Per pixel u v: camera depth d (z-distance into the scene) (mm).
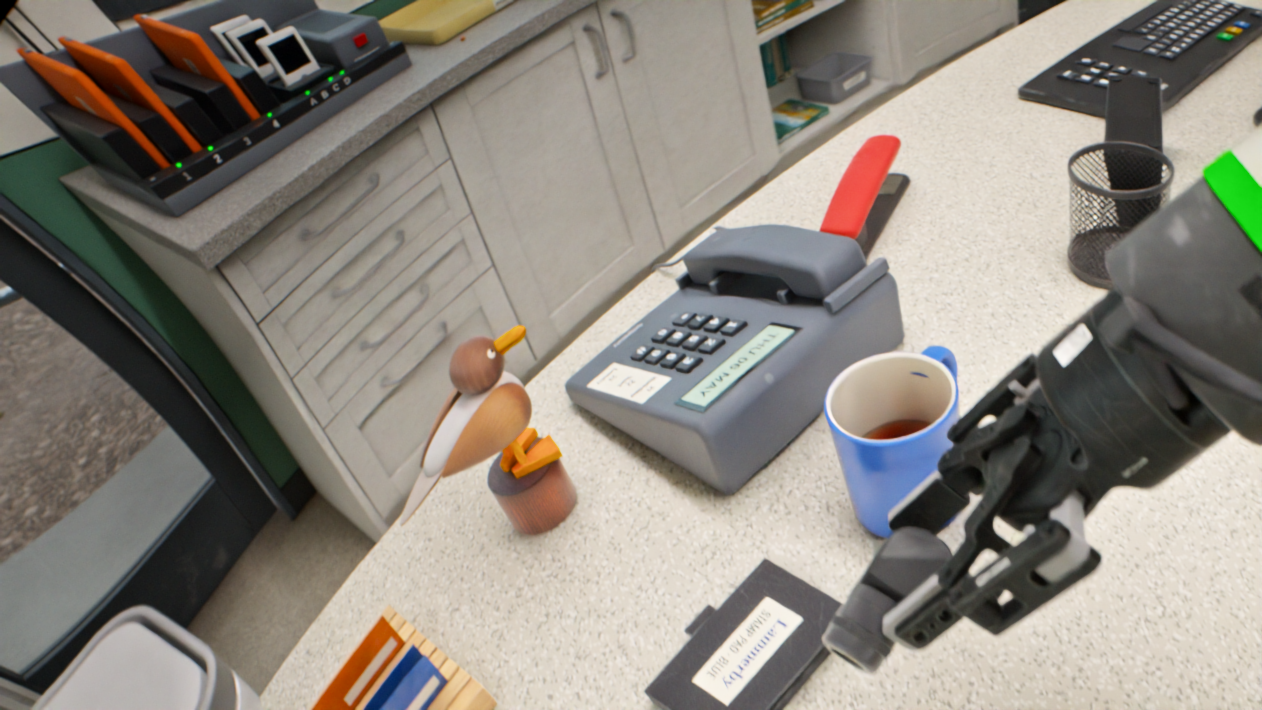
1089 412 367
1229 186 316
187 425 1538
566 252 1772
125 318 1323
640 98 1673
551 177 1614
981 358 723
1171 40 973
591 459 688
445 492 682
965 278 770
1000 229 803
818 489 665
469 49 1235
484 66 1256
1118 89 788
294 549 1855
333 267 1258
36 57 972
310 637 622
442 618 625
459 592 635
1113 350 358
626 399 649
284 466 1806
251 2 1154
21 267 1187
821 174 860
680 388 636
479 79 1296
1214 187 321
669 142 1835
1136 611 615
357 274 1323
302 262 1191
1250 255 315
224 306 1134
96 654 342
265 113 1115
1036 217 812
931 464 585
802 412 672
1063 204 821
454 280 1541
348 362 1411
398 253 1382
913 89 945
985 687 592
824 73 2328
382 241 1334
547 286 1779
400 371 1536
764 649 588
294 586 1802
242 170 1089
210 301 1177
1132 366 355
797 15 1939
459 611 627
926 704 587
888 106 926
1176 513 651
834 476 671
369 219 1272
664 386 644
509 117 1422
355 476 1554
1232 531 644
